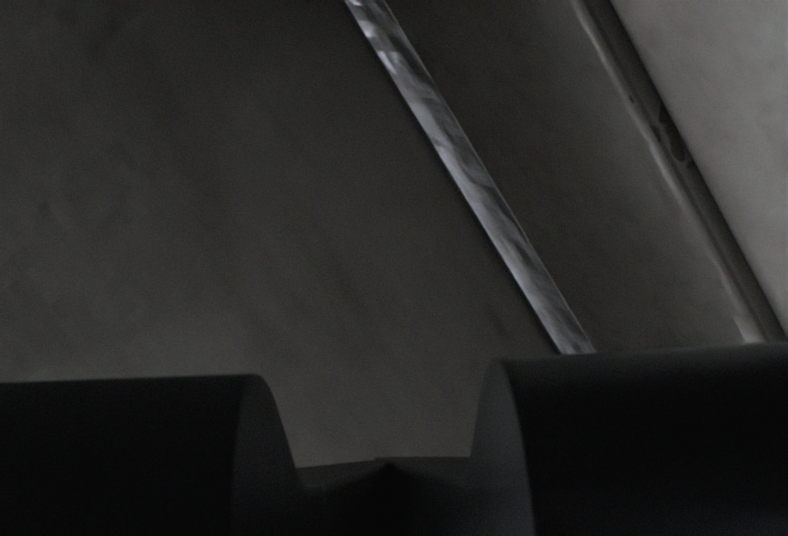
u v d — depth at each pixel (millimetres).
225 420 73
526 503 72
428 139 197
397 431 200
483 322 204
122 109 174
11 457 72
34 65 168
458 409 204
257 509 77
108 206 175
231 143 182
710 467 72
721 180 167
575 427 72
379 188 193
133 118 175
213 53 179
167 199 179
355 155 191
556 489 71
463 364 204
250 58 182
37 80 169
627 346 204
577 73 171
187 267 181
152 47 175
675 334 194
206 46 179
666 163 172
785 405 73
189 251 181
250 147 183
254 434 77
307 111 186
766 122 156
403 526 125
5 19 166
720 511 71
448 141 205
